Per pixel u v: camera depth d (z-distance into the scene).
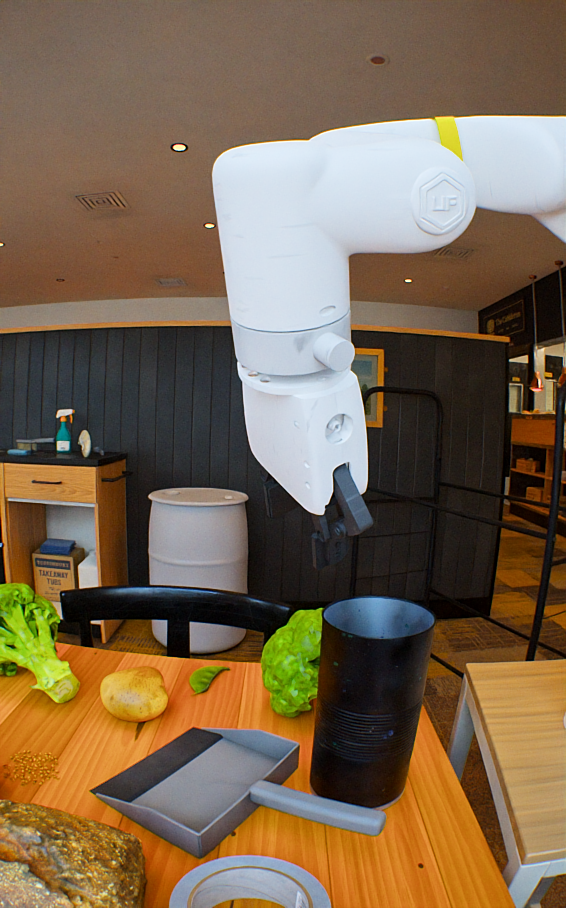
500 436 2.607
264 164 0.225
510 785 0.367
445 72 2.006
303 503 0.361
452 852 0.315
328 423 0.320
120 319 7.948
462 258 5.194
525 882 0.267
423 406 2.607
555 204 0.312
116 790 0.399
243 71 2.174
